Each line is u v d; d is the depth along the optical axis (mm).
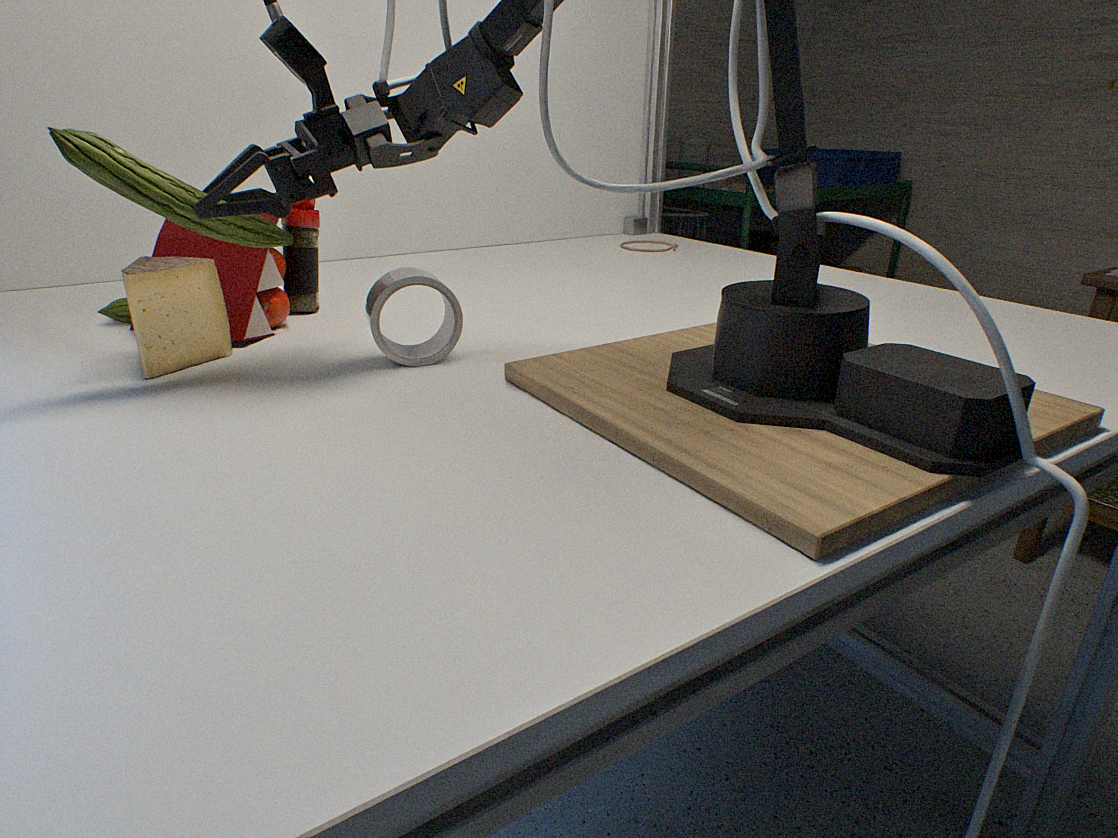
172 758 291
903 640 1654
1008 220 2319
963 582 1863
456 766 292
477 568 414
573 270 1212
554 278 1151
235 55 1084
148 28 1017
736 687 417
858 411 544
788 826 1218
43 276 1045
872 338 854
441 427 599
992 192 2341
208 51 1064
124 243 1086
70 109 999
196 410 628
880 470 494
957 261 2478
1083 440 588
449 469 528
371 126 630
